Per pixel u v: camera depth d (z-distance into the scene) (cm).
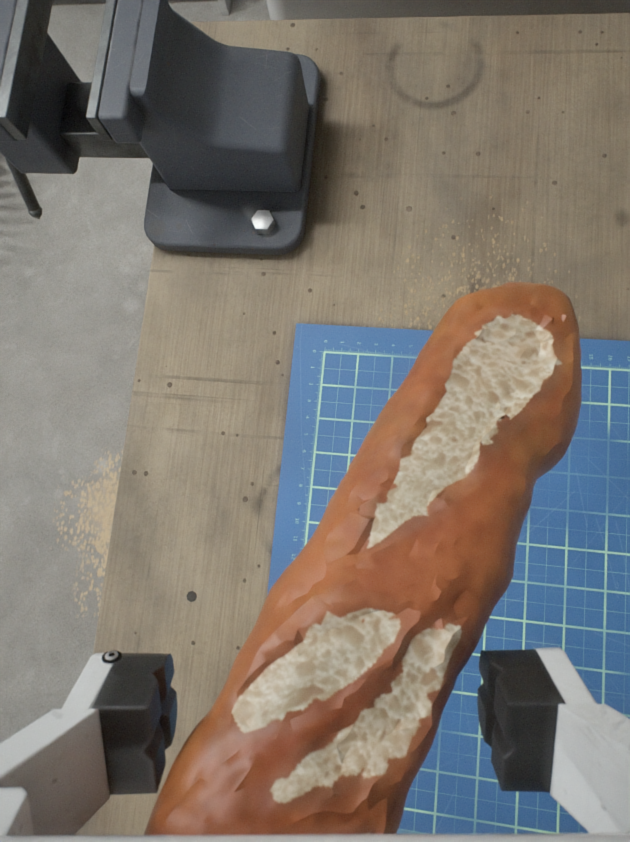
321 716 10.3
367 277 48.1
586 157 47.4
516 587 42.4
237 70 44.0
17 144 45.9
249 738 10.3
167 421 48.2
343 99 51.1
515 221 47.3
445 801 40.7
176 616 45.5
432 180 48.8
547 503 43.1
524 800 40.1
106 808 43.8
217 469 47.0
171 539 46.5
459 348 13.2
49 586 140.2
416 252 47.9
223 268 49.8
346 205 49.4
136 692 10.7
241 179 47.2
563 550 42.4
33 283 154.3
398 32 51.5
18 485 145.4
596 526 42.4
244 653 11.3
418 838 7.0
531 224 47.1
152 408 48.6
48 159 47.5
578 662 41.1
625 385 43.8
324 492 45.3
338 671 10.6
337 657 10.7
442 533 11.5
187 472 47.3
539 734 10.3
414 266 47.7
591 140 47.6
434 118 49.7
